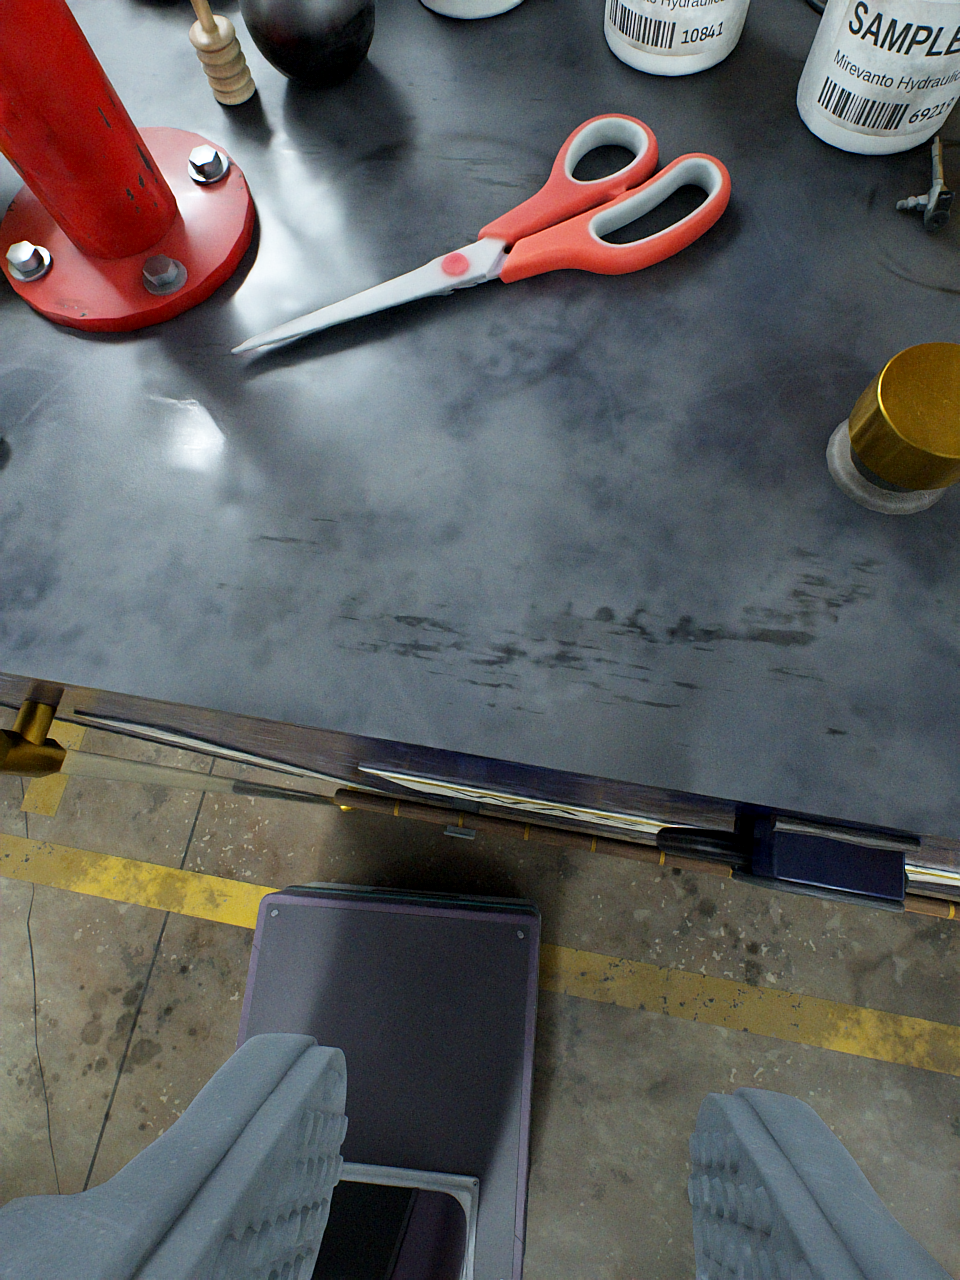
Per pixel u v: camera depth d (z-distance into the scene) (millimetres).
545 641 223
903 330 254
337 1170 75
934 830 199
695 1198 73
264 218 288
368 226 283
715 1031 1052
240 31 326
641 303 264
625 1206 989
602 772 209
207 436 255
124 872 1170
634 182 272
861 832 223
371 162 295
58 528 246
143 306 266
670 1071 1039
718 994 1067
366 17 284
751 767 207
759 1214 55
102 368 267
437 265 264
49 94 218
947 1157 988
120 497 249
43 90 216
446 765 280
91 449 256
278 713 220
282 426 255
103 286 270
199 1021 1093
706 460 241
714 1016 1058
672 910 1109
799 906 1101
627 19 286
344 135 301
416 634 226
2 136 227
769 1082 1028
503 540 235
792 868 226
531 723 215
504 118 299
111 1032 1095
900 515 231
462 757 230
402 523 239
